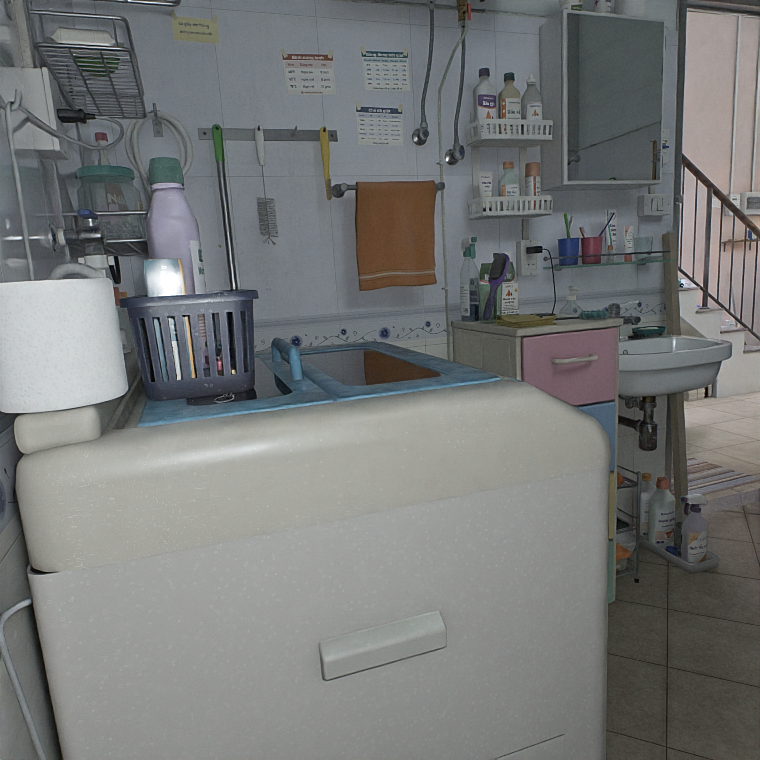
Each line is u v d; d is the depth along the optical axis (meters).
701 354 1.827
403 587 0.547
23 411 0.448
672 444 2.305
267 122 1.707
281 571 0.504
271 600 0.506
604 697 0.663
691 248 5.359
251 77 1.674
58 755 0.649
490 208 1.891
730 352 1.900
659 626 1.791
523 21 1.914
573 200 2.082
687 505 2.069
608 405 1.738
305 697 0.532
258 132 1.660
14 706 0.539
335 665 0.518
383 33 1.774
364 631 0.539
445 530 0.552
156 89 1.600
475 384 0.589
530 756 0.631
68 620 0.453
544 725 0.632
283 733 0.530
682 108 2.170
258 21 1.656
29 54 0.889
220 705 0.506
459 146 1.832
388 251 1.794
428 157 1.882
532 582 0.595
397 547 0.538
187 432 0.475
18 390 0.444
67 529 0.441
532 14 1.932
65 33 0.991
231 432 0.480
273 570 0.502
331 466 0.502
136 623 0.471
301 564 0.509
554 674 0.625
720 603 1.889
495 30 1.888
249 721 0.517
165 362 0.646
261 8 1.654
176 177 0.749
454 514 0.552
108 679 0.471
